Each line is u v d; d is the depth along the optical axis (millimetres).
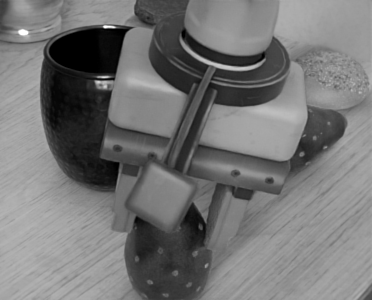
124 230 510
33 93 795
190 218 522
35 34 880
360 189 678
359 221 643
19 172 685
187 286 530
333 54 796
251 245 615
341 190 677
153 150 466
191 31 440
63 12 952
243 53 437
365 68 857
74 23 928
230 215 498
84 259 597
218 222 503
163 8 859
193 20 438
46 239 615
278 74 448
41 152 711
